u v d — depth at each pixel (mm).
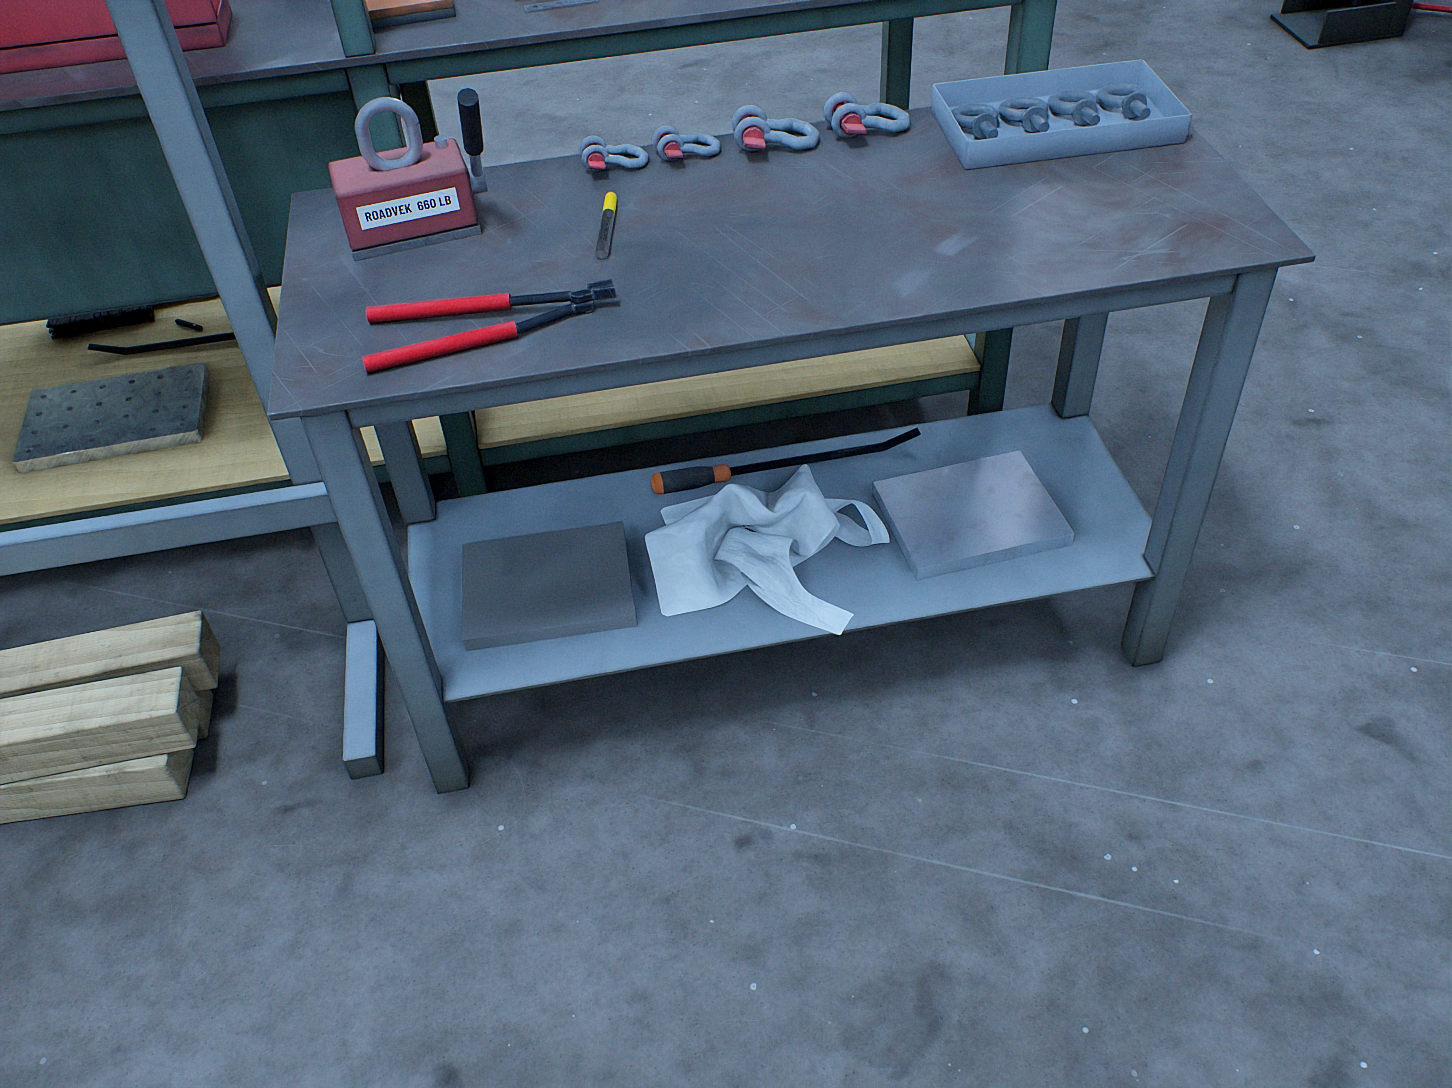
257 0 1818
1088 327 2024
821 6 1735
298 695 2072
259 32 1738
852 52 3656
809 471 2001
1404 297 2692
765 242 1560
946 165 1671
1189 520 1807
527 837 1861
